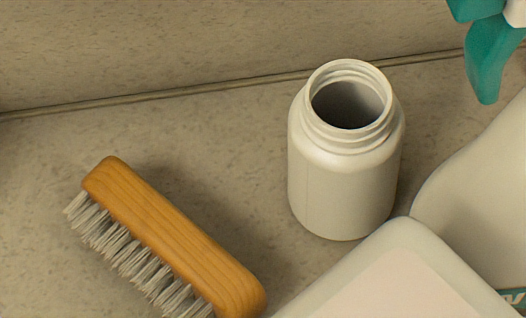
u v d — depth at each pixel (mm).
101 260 605
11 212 618
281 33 622
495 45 382
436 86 647
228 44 623
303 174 568
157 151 633
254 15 607
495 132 459
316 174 559
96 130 640
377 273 420
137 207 577
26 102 639
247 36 620
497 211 462
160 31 606
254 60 638
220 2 595
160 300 572
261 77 649
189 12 597
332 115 603
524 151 446
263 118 641
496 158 457
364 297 416
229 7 599
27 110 642
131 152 633
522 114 447
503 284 484
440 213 481
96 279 600
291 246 606
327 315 413
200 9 597
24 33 592
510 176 453
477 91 404
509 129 452
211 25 608
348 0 608
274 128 638
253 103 645
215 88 647
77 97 642
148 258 594
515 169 450
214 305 559
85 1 579
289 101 645
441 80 649
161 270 568
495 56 385
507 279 481
